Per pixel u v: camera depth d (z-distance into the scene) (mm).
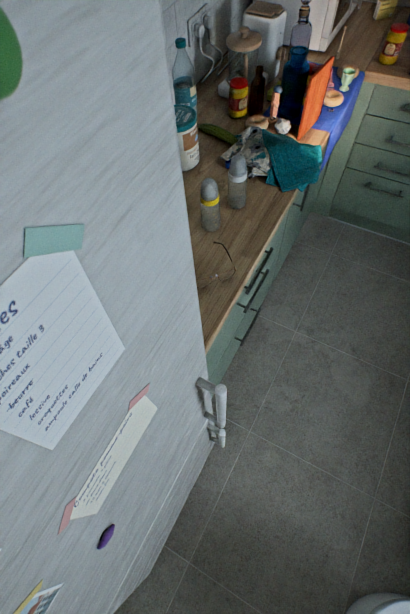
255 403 1683
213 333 874
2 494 228
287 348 1810
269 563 1373
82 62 149
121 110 182
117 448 395
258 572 1361
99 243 212
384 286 1954
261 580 1349
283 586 1336
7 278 160
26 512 267
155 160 229
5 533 251
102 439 345
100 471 376
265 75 1338
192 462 1098
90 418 301
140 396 393
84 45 147
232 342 1430
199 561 1390
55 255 182
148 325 333
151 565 1264
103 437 345
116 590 793
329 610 1294
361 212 1993
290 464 1542
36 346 197
